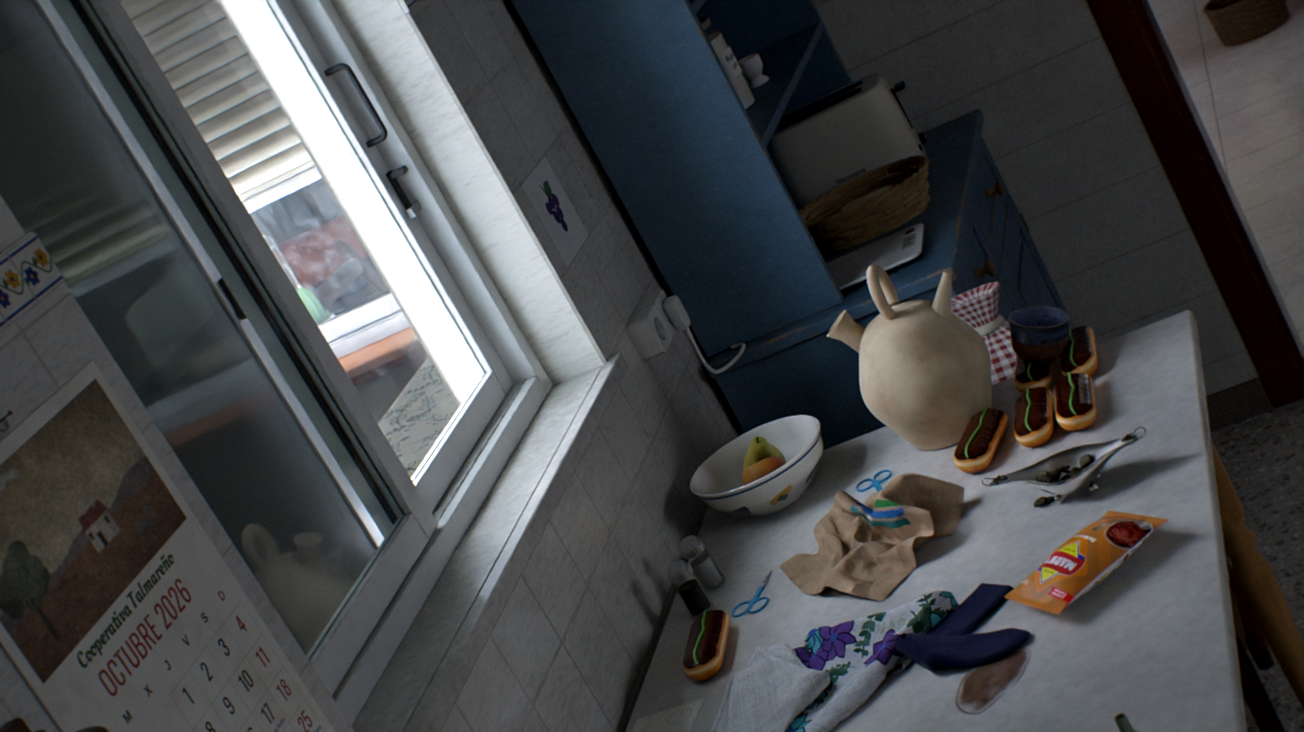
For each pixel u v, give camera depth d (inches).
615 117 131.12
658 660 109.20
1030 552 99.31
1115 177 163.89
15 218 76.40
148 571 74.76
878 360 114.38
